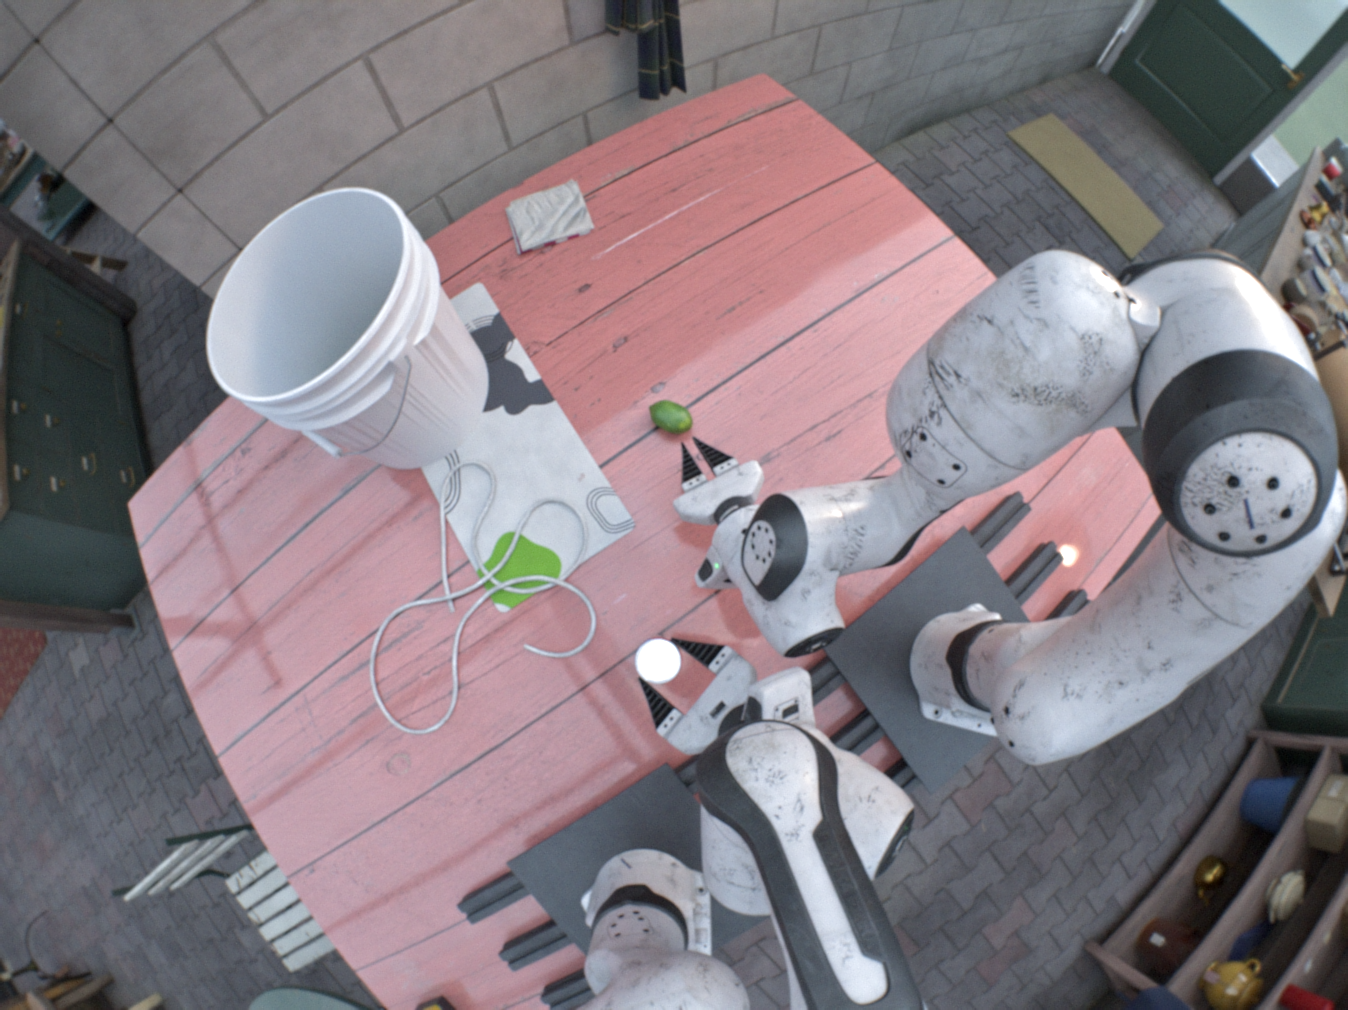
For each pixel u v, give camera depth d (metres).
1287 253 0.939
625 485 0.839
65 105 0.324
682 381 0.874
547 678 0.779
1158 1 1.615
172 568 0.807
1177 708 1.544
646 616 0.798
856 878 0.264
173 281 1.966
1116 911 1.367
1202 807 1.437
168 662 1.583
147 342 1.893
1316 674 1.295
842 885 0.260
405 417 0.674
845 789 0.403
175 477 0.846
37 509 0.989
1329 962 0.509
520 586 0.804
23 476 0.963
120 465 1.505
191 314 1.914
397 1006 0.643
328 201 0.564
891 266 0.925
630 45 0.975
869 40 1.339
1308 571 0.187
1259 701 1.519
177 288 1.954
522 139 1.058
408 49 0.696
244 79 0.536
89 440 1.361
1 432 0.883
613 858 0.677
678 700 0.772
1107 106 2.241
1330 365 0.594
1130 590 0.323
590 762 0.753
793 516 0.498
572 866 0.676
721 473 0.724
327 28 0.563
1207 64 1.653
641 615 0.798
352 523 0.827
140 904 1.323
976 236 1.950
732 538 0.618
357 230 0.630
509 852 0.720
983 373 0.267
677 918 0.541
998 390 0.263
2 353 0.940
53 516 1.054
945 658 0.652
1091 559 0.810
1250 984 0.672
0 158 1.275
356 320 0.794
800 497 0.513
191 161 0.578
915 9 1.274
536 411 0.861
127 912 1.301
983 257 1.927
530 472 0.840
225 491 0.839
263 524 0.826
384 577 0.809
